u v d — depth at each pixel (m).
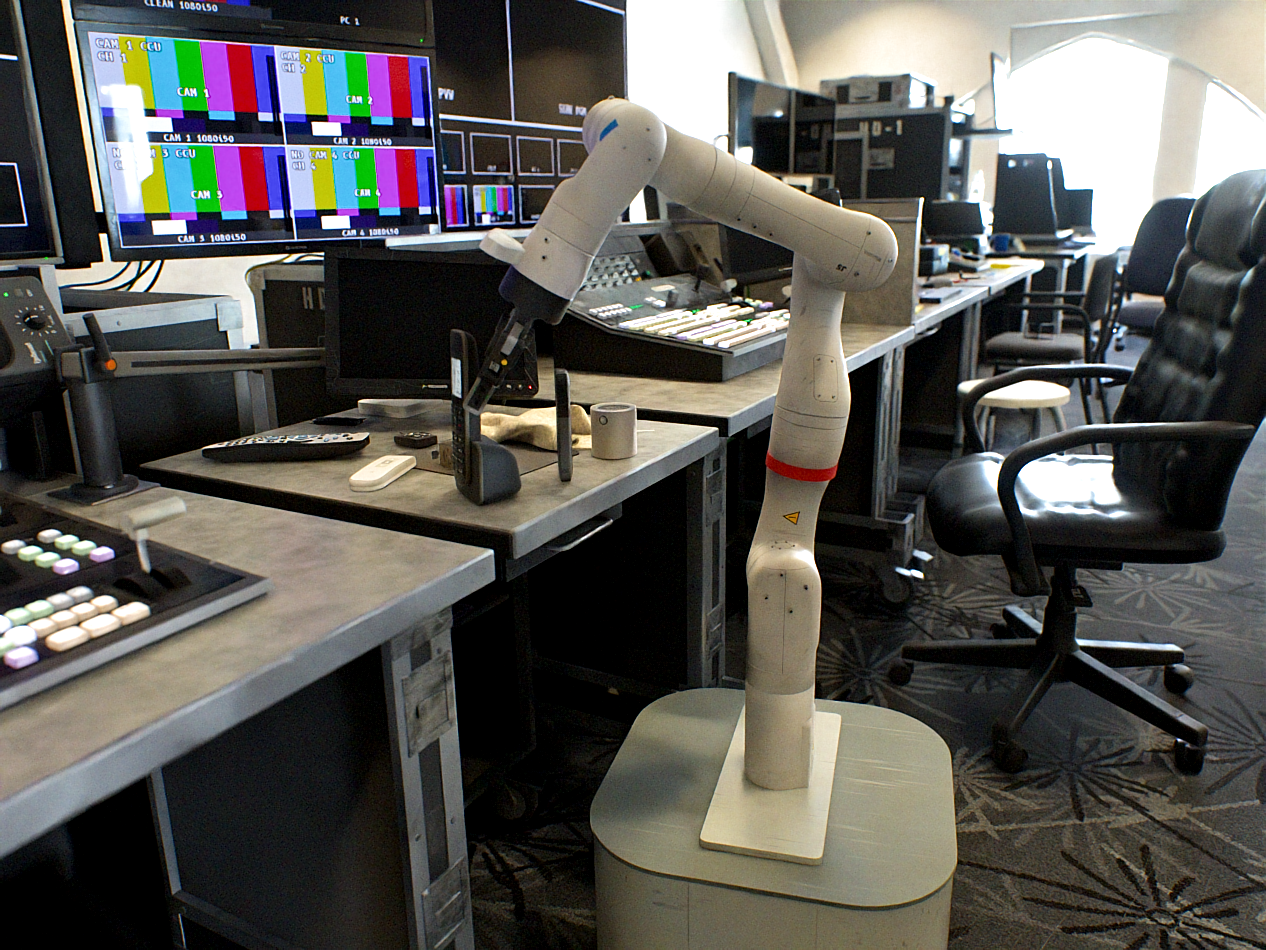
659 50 6.488
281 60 1.775
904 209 2.480
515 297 1.010
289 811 1.059
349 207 1.905
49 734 0.622
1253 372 1.614
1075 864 1.604
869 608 2.614
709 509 1.575
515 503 1.079
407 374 1.426
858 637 2.444
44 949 1.271
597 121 0.978
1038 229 5.414
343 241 1.910
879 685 2.202
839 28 8.027
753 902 1.136
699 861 1.176
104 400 1.119
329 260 1.447
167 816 1.184
